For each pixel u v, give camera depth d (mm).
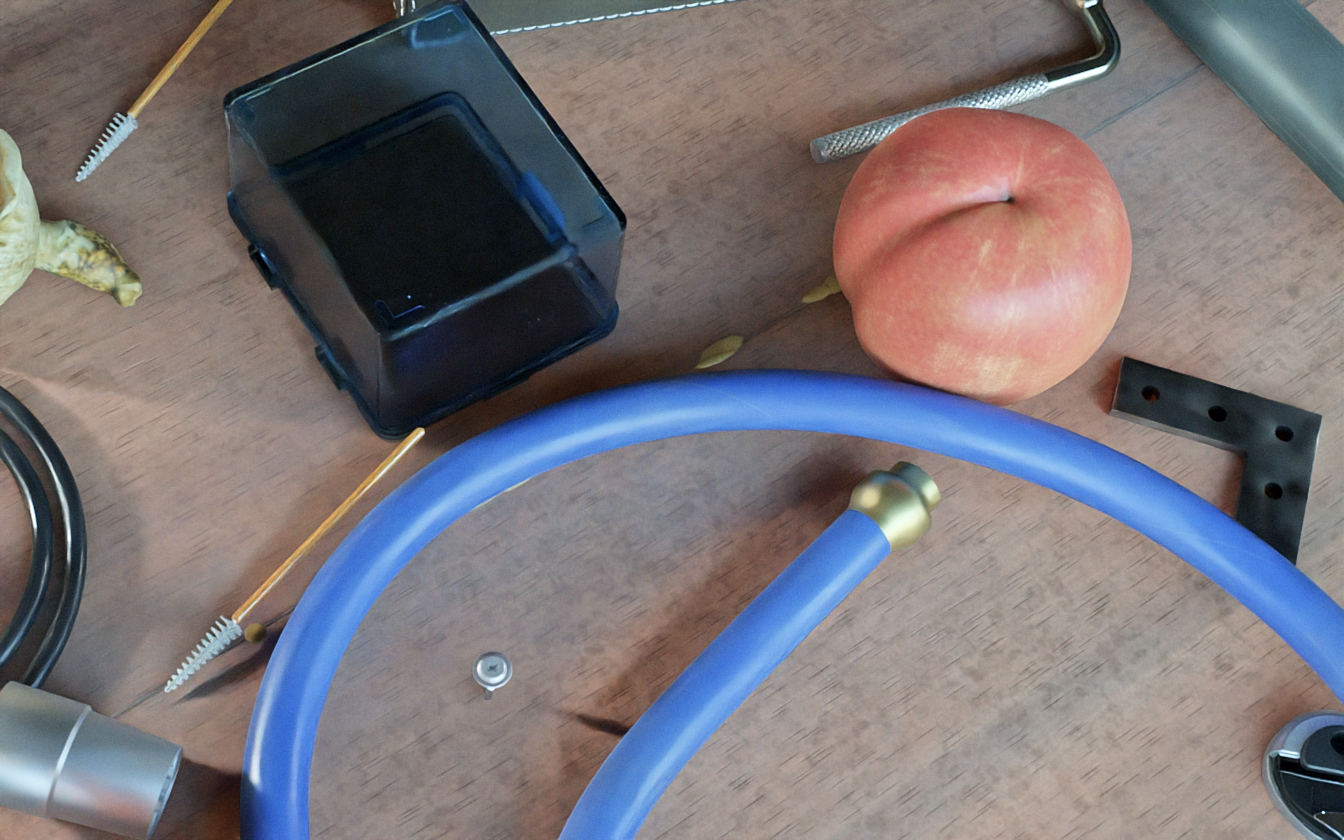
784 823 601
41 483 625
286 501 630
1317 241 705
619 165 693
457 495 618
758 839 598
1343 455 670
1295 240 705
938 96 717
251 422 640
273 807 572
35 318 649
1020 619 635
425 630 616
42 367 642
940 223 609
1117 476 621
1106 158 712
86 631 607
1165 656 634
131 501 626
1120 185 708
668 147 698
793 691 619
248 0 708
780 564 636
